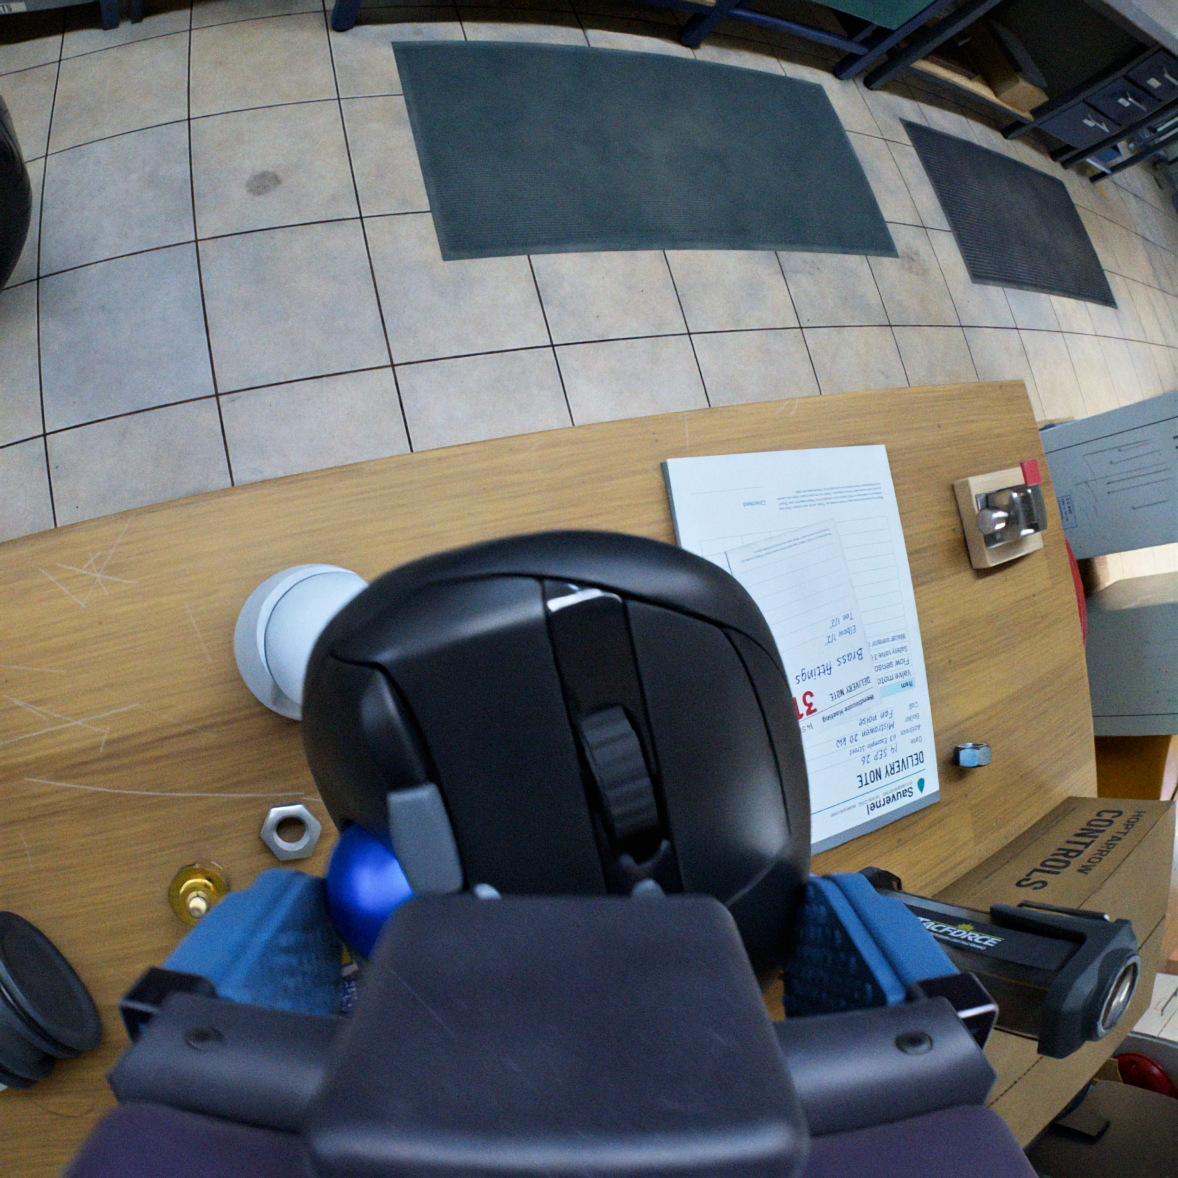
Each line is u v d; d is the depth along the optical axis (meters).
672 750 0.112
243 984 0.099
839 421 0.604
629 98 1.547
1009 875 0.581
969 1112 0.057
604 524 0.522
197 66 1.212
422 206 1.359
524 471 0.506
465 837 0.108
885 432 0.622
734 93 1.663
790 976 0.141
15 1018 0.288
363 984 0.057
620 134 1.524
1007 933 0.265
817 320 1.664
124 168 1.159
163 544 0.424
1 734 0.380
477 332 1.377
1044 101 1.827
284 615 0.336
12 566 0.390
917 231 1.844
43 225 1.101
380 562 0.469
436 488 0.485
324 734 0.118
